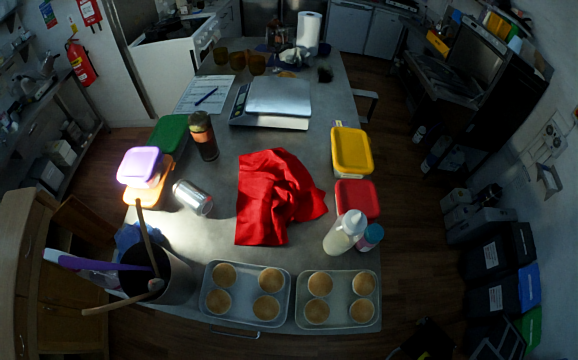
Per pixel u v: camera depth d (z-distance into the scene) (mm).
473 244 1366
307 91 769
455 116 1209
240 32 2704
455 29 1486
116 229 1265
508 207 1096
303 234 576
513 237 782
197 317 461
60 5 823
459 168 1794
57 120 1712
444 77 1077
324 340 1120
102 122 1912
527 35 593
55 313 645
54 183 1403
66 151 1519
